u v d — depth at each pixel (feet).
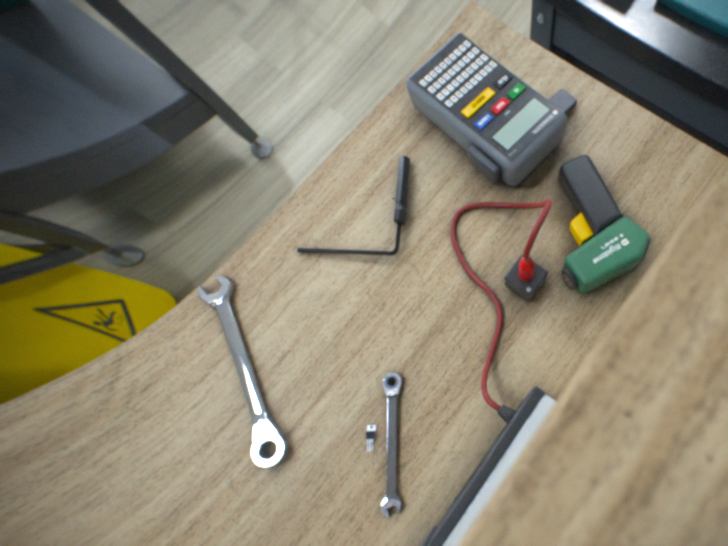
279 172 5.082
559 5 2.004
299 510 1.421
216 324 1.580
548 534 0.394
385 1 5.666
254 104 5.300
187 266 4.792
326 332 1.570
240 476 1.450
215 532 1.413
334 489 1.436
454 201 1.698
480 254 1.642
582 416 0.420
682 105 2.071
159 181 5.034
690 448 0.412
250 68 5.409
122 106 4.228
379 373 1.531
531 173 1.726
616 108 1.799
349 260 1.639
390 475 1.427
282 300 1.601
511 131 1.575
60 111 4.184
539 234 1.661
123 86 4.270
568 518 0.398
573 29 2.118
